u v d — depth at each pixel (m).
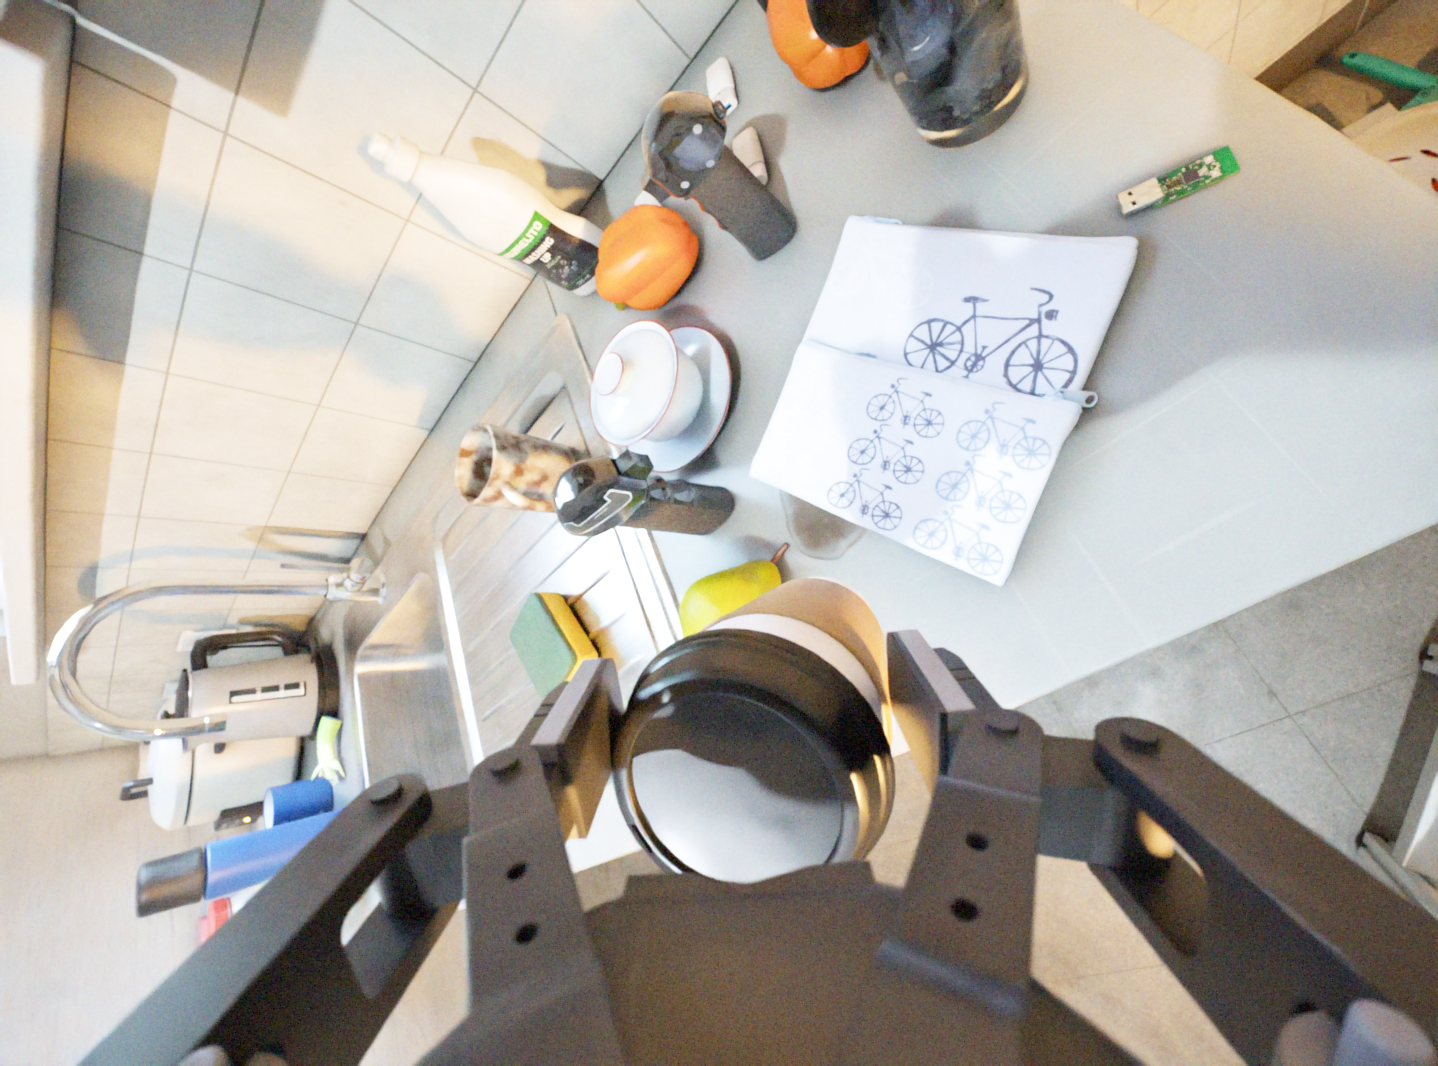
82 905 1.057
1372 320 0.203
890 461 0.317
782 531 0.377
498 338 0.676
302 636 1.148
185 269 0.472
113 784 1.192
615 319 0.523
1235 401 0.229
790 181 0.404
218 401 0.599
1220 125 0.240
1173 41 0.254
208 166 0.416
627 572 0.479
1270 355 0.223
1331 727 0.732
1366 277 0.205
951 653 0.116
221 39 0.358
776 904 0.058
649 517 0.351
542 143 0.510
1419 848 0.585
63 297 0.447
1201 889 0.069
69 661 0.523
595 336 0.541
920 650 0.111
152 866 0.642
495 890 0.057
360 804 0.080
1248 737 0.790
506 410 0.636
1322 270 0.213
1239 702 0.802
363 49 0.396
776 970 0.050
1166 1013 0.806
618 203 0.544
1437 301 0.191
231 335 0.542
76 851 1.092
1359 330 0.205
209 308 0.510
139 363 0.524
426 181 0.400
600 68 0.474
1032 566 0.276
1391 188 0.201
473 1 0.398
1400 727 0.688
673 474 0.450
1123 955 0.852
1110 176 0.268
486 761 0.089
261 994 0.053
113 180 0.397
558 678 0.472
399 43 0.402
